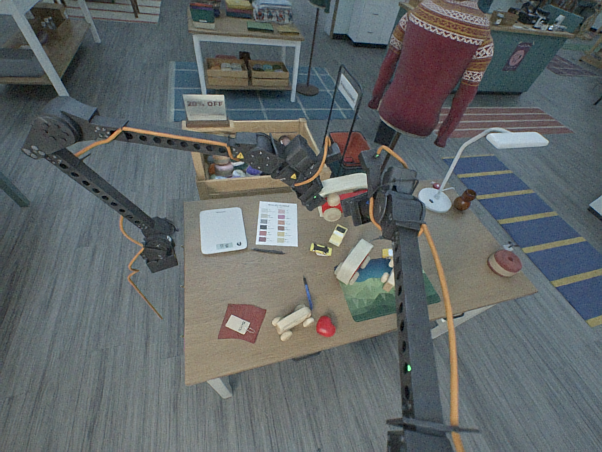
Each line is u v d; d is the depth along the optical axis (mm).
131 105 2825
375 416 1408
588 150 3704
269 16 2917
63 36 3070
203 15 2498
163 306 1601
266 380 1439
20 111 2512
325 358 1550
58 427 1209
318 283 992
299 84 3637
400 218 451
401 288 414
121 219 773
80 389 1303
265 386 1421
